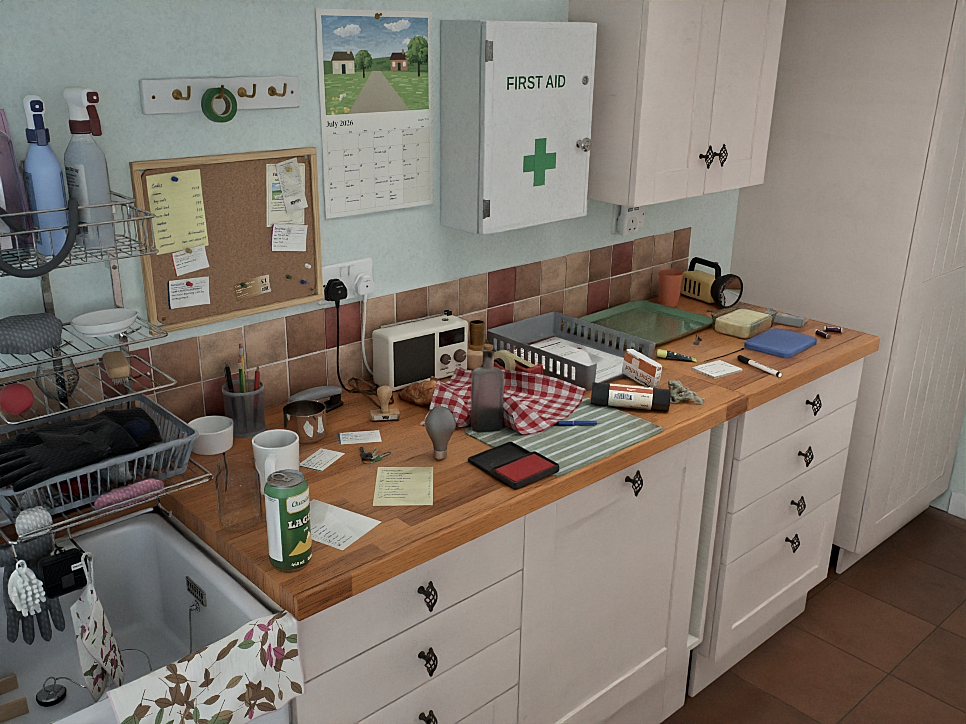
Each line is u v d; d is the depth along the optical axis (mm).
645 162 2265
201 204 1758
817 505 2608
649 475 1953
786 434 2352
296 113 1856
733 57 2397
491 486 1674
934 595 2985
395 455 1787
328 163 1932
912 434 3062
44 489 1466
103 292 1686
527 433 1880
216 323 1859
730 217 3052
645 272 2797
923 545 3273
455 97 2055
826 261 2873
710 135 2421
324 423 1845
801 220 2904
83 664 1423
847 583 3040
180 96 1653
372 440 1849
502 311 2412
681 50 2256
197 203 1752
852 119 2714
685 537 2131
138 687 1211
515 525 1683
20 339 1456
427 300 2224
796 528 2552
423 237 2170
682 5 2213
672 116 2302
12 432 1636
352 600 1450
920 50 2536
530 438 1861
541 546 1756
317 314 2012
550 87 2112
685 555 2155
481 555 1639
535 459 1739
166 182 1700
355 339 2103
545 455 1789
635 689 2162
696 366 2267
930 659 2683
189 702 1260
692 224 2913
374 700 1548
